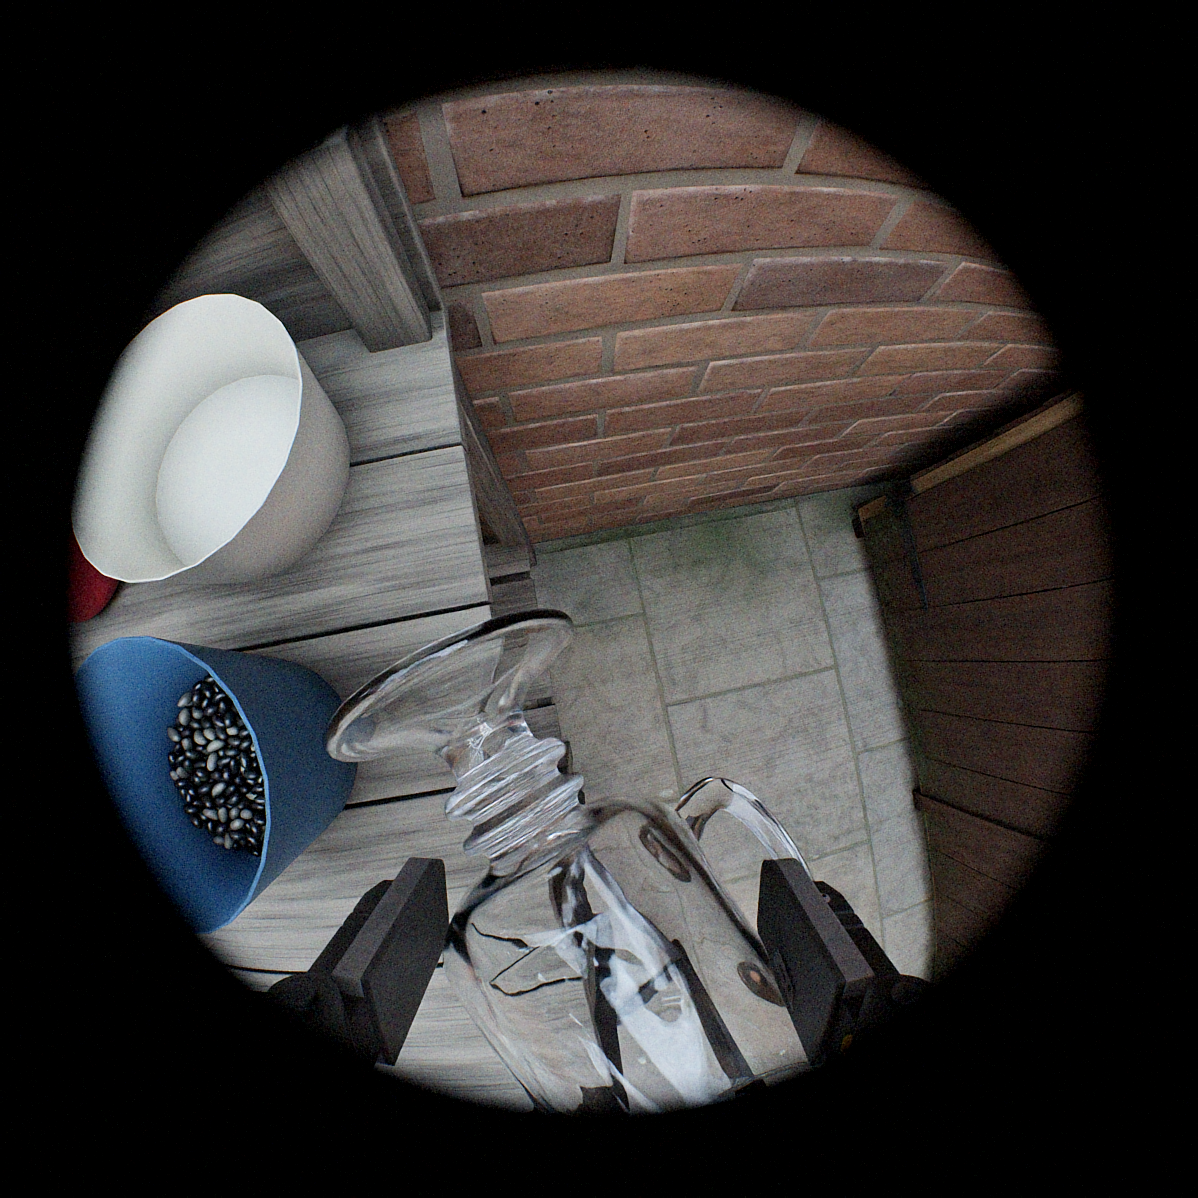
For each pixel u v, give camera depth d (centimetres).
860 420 74.2
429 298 29.1
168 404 26.6
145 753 22.0
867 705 112.7
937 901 98.3
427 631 27.4
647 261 33.7
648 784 108.4
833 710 112.3
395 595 27.6
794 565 116.6
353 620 27.3
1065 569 60.2
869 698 112.9
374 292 24.5
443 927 9.5
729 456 80.7
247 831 24.1
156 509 27.3
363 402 29.1
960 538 81.3
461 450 28.9
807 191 28.3
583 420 57.3
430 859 9.5
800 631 114.4
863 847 107.9
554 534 110.6
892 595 104.5
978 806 84.3
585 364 45.9
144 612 26.7
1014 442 66.7
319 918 24.8
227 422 28.3
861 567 117.3
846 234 32.8
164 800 22.3
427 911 8.6
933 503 86.5
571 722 109.6
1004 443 68.7
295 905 24.8
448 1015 24.3
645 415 59.1
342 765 23.9
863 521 109.6
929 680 96.1
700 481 92.3
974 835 85.6
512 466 67.2
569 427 58.4
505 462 65.4
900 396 66.8
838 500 119.4
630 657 112.2
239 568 23.3
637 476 81.5
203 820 23.2
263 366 28.0
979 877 83.7
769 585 115.6
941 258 36.0
